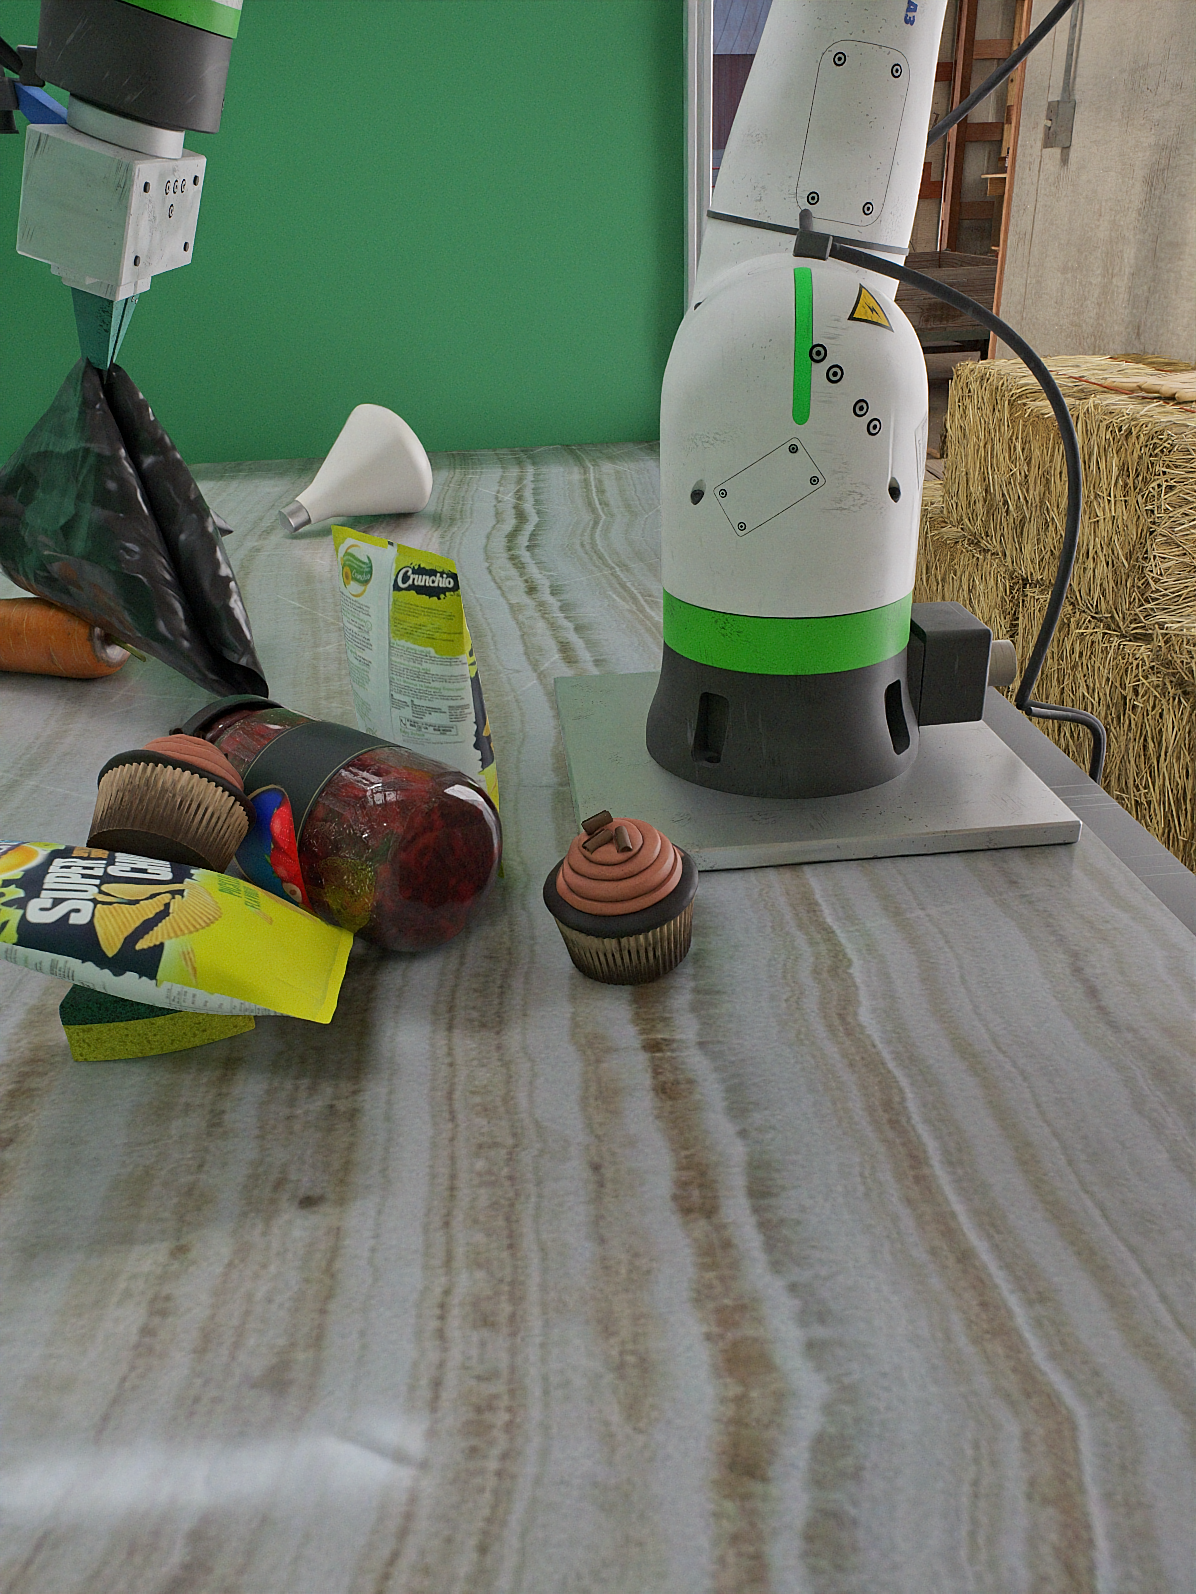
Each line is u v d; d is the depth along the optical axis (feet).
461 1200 1.329
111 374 2.532
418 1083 1.508
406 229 4.898
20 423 5.079
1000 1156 1.363
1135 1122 1.405
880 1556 0.970
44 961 1.330
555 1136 1.415
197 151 4.708
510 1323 1.182
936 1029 1.571
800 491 1.881
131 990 1.353
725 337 1.837
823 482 1.875
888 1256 1.241
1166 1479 1.019
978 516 8.607
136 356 5.008
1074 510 2.253
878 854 1.965
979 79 33.943
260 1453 1.067
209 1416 1.102
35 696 2.761
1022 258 11.277
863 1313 1.179
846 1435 1.065
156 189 2.304
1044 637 2.294
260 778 1.752
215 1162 1.394
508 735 2.474
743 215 2.321
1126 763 6.772
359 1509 1.019
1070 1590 0.942
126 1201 1.344
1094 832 2.049
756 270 1.970
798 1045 1.551
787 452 1.857
